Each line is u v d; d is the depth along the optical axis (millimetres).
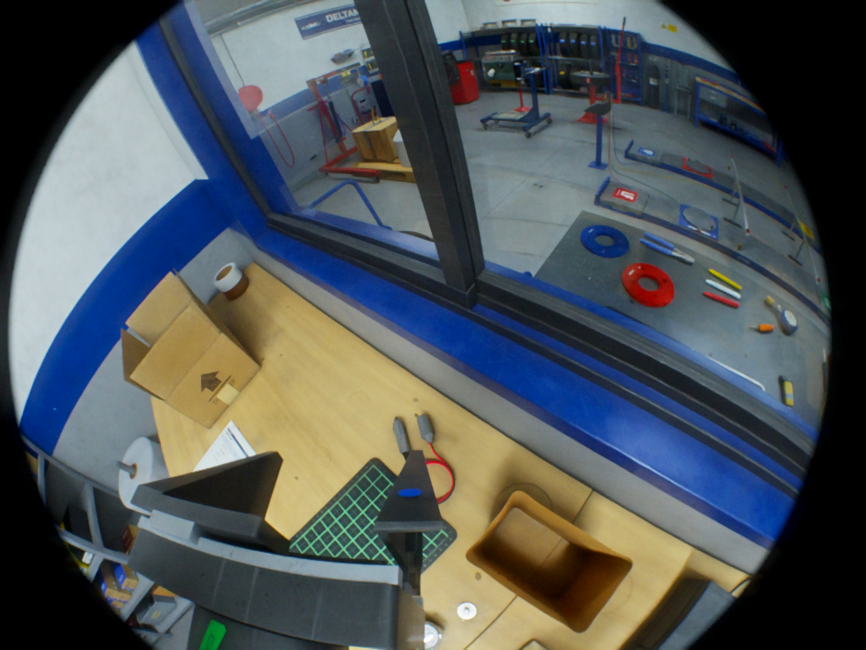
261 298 995
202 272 1051
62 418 674
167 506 73
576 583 320
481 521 448
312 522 507
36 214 388
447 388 570
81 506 701
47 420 601
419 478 116
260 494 148
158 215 820
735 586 197
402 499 94
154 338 762
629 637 247
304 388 709
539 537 406
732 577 216
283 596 57
